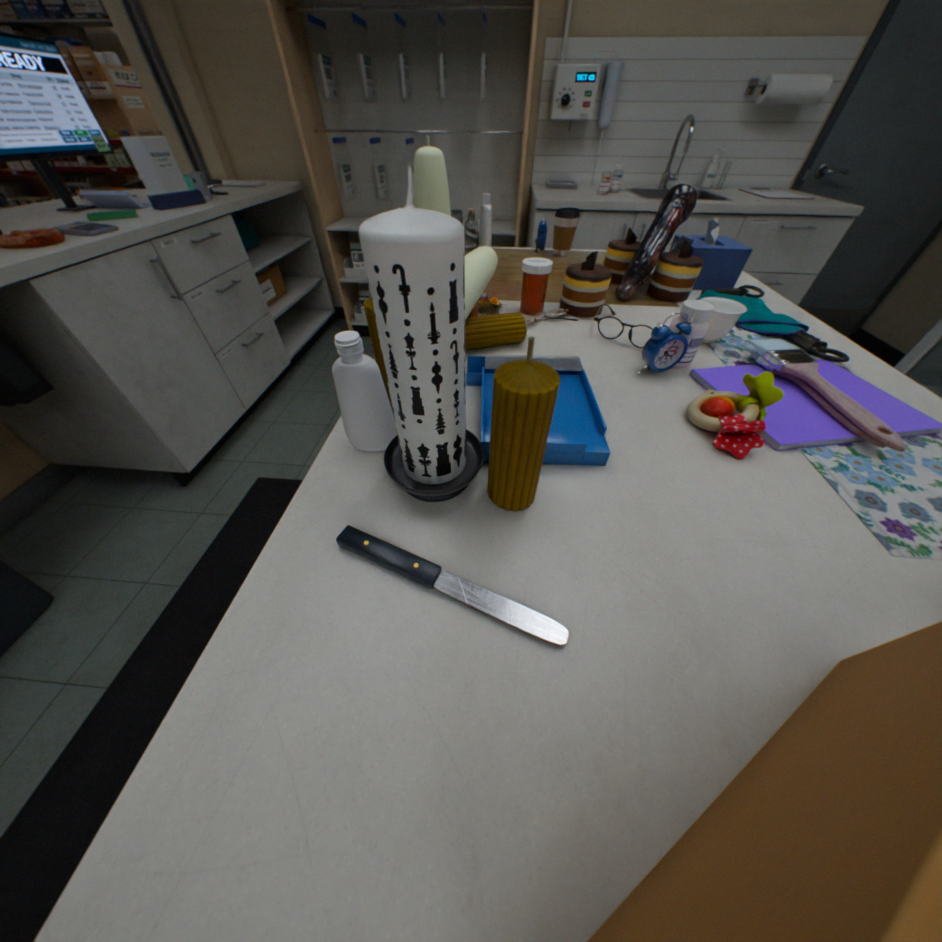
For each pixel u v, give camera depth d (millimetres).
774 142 1914
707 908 125
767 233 1709
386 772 201
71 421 1303
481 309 699
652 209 1673
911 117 1805
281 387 2118
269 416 1910
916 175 1957
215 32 1811
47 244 1021
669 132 1921
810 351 547
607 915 166
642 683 234
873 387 480
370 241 197
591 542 313
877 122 1828
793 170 1987
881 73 1712
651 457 392
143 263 1224
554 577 288
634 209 1679
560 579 287
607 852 180
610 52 1739
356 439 383
